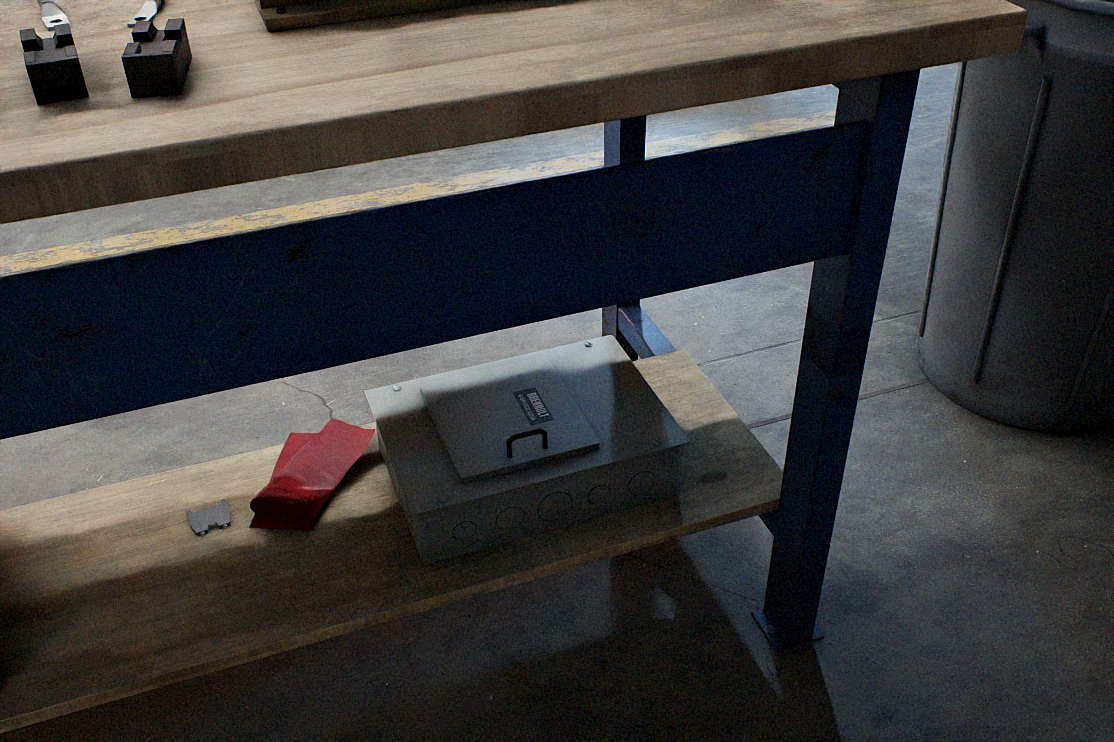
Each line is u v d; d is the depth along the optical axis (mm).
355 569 1258
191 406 1832
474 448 1276
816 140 977
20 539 1306
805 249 1046
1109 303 1576
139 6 973
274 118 768
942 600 1466
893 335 1971
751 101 2842
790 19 920
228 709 1342
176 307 847
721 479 1374
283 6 930
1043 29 1410
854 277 1077
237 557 1276
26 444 1758
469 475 1238
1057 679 1360
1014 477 1661
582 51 866
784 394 1836
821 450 1209
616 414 1340
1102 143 1437
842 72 897
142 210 2402
